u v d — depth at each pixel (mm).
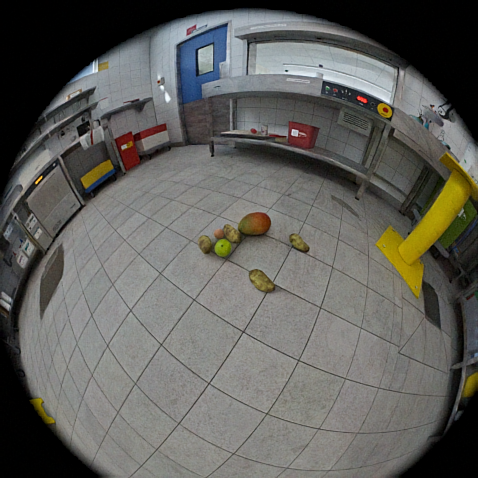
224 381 344
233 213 730
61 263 522
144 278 514
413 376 252
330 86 339
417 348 326
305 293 505
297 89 475
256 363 378
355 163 935
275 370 366
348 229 713
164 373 335
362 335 409
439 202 259
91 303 420
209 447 201
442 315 380
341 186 1049
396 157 667
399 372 291
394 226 813
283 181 971
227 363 375
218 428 251
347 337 411
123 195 944
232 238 582
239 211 740
